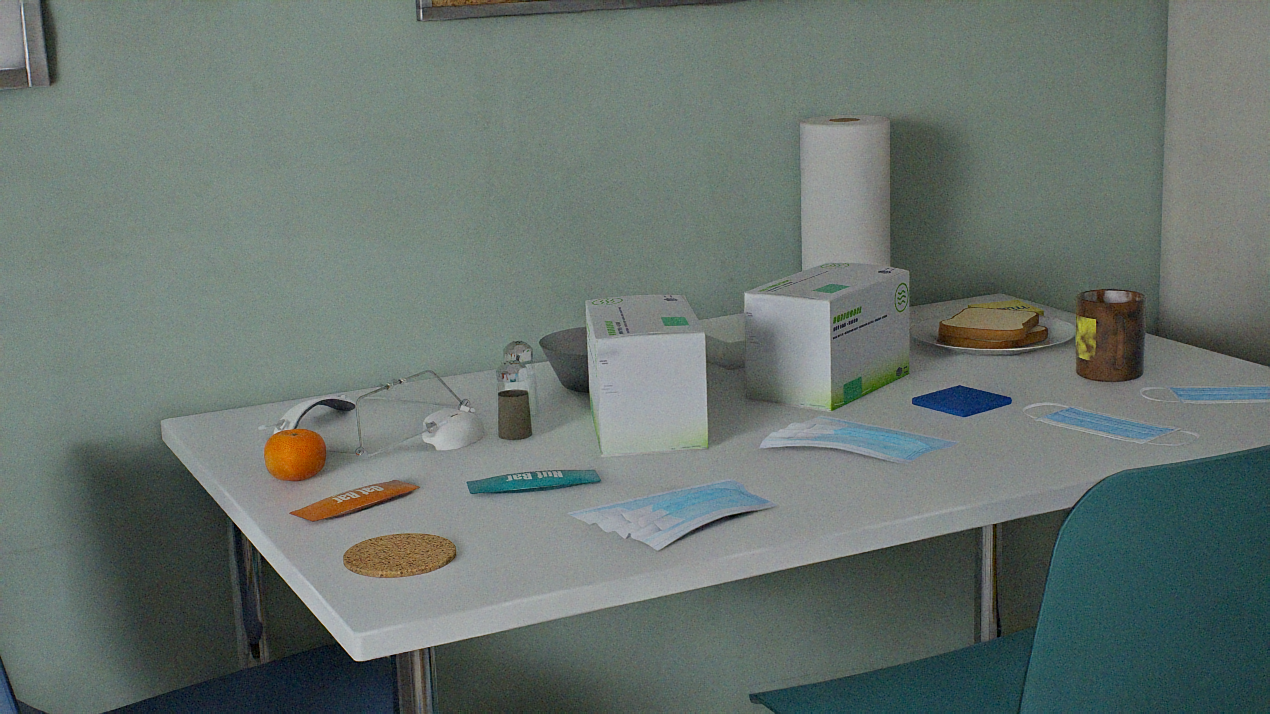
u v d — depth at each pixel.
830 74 2.403
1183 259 2.680
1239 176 2.555
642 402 1.872
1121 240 2.683
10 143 1.959
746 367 2.070
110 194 2.016
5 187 1.965
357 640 1.439
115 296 2.041
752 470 1.818
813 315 2.002
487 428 2.001
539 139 2.234
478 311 2.243
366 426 2.026
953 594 2.674
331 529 1.687
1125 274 2.700
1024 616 2.744
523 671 2.373
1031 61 2.545
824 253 2.325
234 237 2.088
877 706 1.902
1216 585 1.571
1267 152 2.501
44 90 1.963
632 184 2.304
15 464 2.028
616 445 1.880
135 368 2.067
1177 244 2.687
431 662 1.531
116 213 2.023
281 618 2.207
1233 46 2.531
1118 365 2.061
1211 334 2.649
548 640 2.381
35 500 2.046
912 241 2.515
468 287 2.231
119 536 2.097
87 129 1.992
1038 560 2.735
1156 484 1.489
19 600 2.060
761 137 2.375
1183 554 1.535
